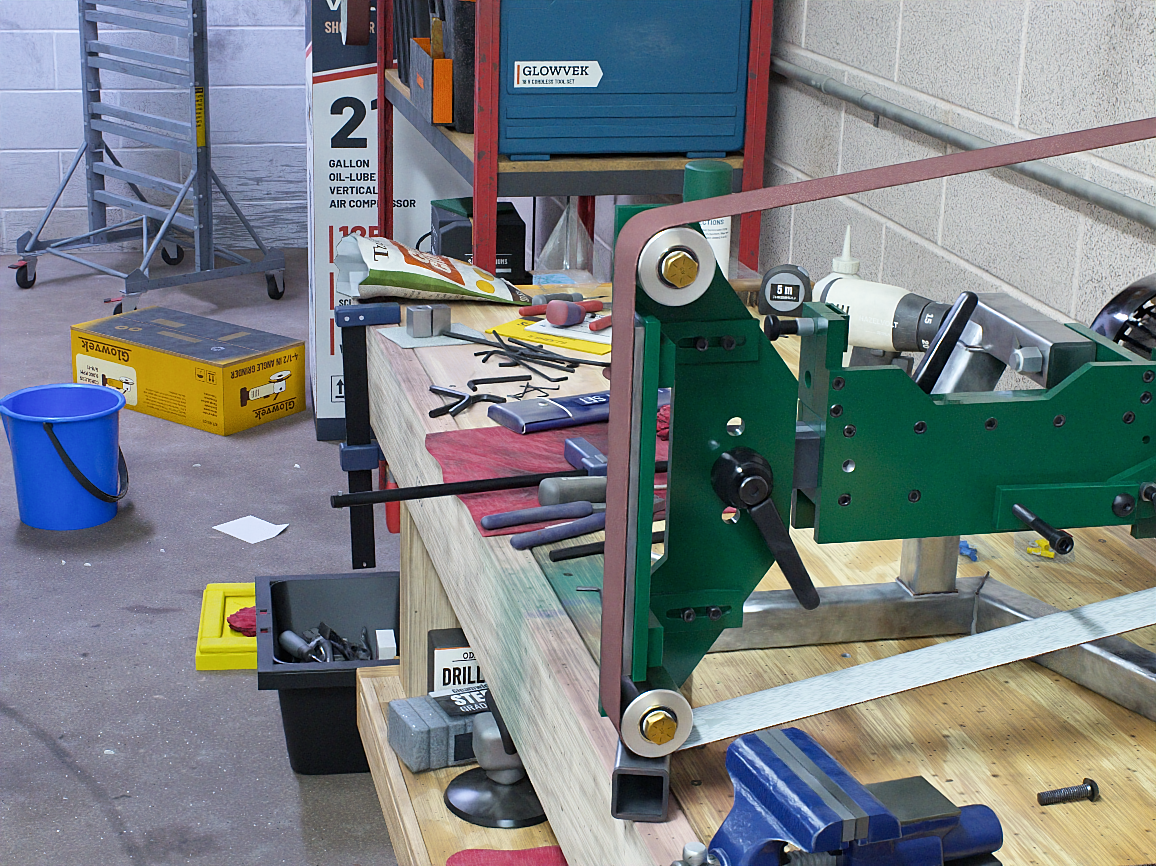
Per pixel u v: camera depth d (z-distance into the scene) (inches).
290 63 271.52
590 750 57.88
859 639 64.86
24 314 240.59
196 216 239.12
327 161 188.63
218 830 122.96
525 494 77.79
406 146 189.41
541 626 65.63
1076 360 58.37
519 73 128.18
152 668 145.23
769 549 53.25
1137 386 56.11
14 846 120.44
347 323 101.55
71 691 141.19
